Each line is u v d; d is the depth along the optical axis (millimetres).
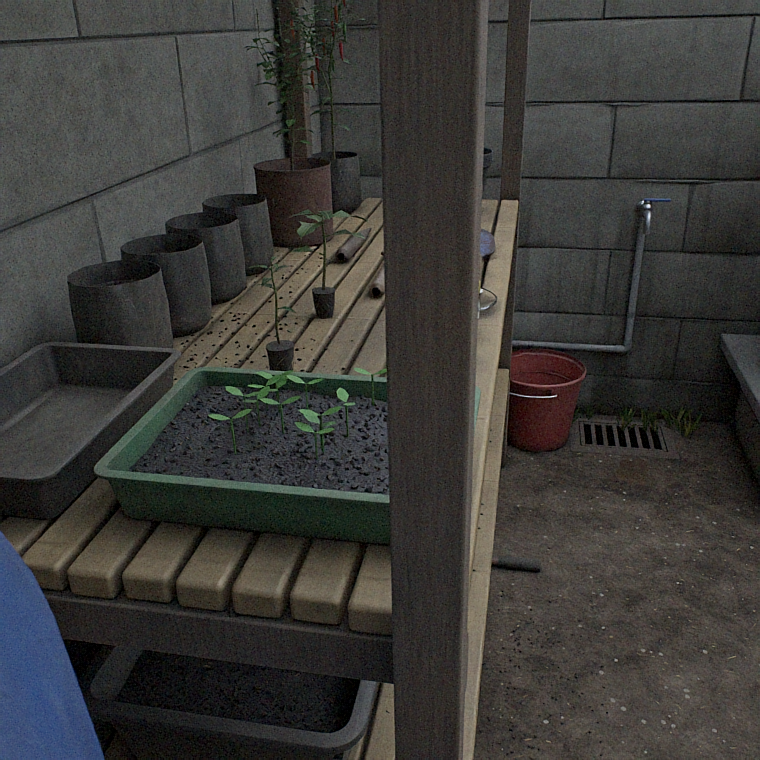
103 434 770
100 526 712
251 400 765
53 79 1015
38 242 1007
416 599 513
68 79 1047
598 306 2372
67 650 1132
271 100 1855
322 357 1040
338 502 642
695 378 2412
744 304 2281
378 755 1007
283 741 834
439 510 478
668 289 2307
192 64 1420
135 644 664
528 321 2437
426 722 563
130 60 1203
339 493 634
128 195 1223
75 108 1067
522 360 2436
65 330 1079
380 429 778
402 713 564
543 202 2268
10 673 219
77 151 1078
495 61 2128
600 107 2125
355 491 672
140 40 1229
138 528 696
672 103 2088
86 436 733
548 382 2451
